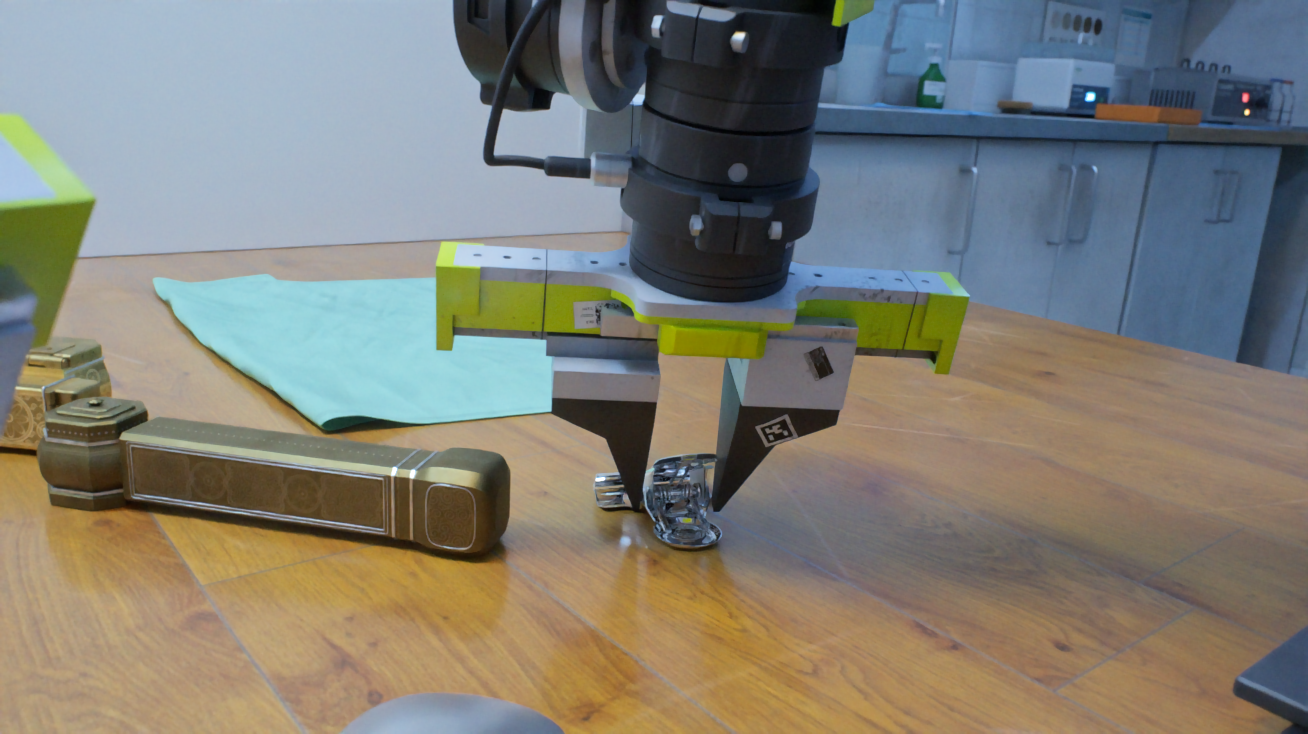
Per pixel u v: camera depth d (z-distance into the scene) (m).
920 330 0.365
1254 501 0.470
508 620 0.328
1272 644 0.342
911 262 1.901
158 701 0.276
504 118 1.080
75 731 0.261
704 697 0.293
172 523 0.382
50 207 0.150
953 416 0.571
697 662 0.310
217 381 0.554
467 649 0.310
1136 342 0.786
